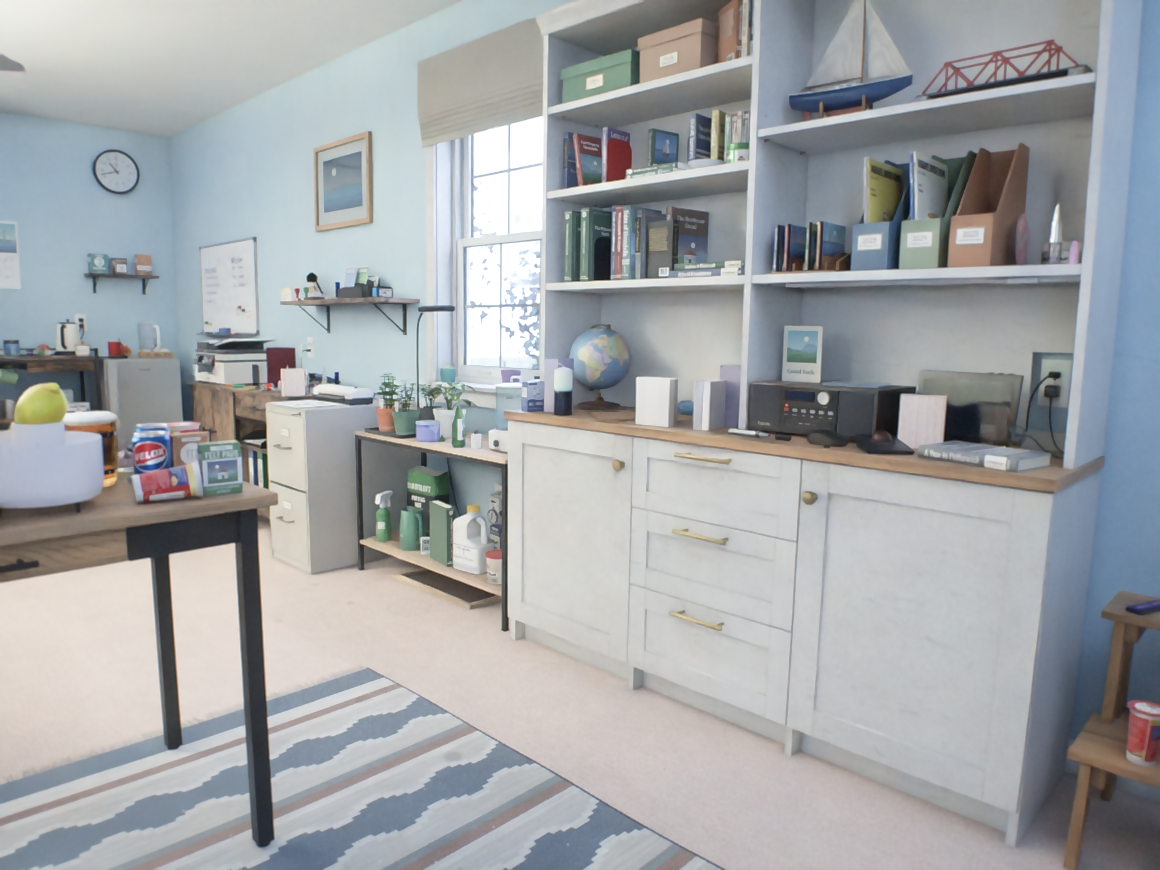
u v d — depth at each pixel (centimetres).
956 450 168.1
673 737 210.1
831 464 184.4
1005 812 169.1
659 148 252.0
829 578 188.2
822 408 200.3
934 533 169.8
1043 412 191.9
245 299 500.6
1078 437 162.1
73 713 215.2
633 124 269.6
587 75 250.5
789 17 211.9
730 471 205.2
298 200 443.9
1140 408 177.5
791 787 187.0
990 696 164.3
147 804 174.1
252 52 394.2
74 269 539.8
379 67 377.1
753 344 215.8
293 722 213.3
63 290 536.5
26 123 509.5
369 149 385.9
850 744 187.0
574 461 245.0
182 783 182.8
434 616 296.4
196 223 550.6
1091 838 166.9
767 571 200.0
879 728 182.4
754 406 214.4
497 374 349.6
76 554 131.0
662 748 204.4
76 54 394.4
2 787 178.1
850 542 183.6
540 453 255.5
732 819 174.3
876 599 180.3
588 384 268.0
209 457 146.7
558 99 262.0
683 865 158.1
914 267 184.0
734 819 174.3
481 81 318.3
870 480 178.1
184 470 142.4
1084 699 190.6
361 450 344.3
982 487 161.3
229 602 306.6
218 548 380.7
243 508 147.3
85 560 132.1
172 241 583.7
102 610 294.4
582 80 252.1
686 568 218.1
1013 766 161.3
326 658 256.6
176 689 196.0
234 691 231.6
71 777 183.3
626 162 254.8
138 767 188.8
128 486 155.1
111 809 171.7
